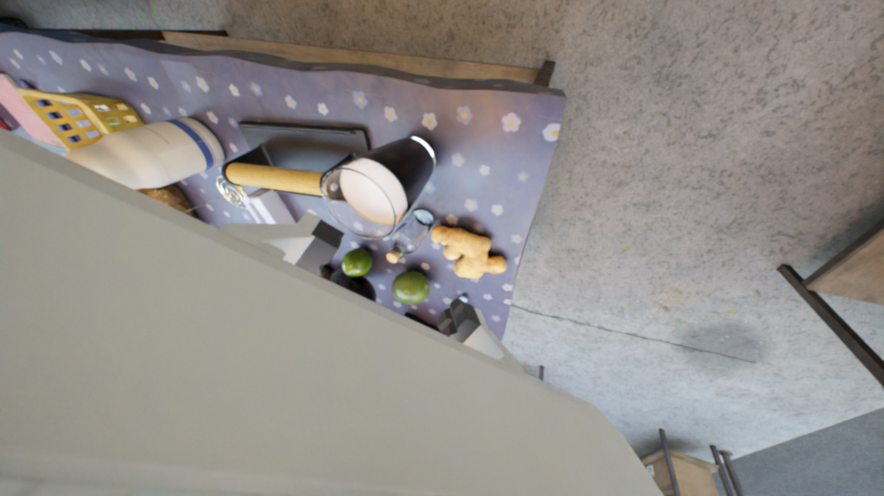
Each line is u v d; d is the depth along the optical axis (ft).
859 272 2.796
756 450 6.057
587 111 2.999
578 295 4.722
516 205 1.165
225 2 3.389
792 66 2.357
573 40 2.665
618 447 0.311
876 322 3.522
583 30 2.600
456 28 2.876
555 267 4.485
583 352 5.668
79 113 1.631
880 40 2.139
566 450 0.229
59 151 1.967
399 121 1.082
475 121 0.998
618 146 3.123
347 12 3.074
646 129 2.945
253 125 1.236
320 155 1.264
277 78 1.119
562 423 0.262
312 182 1.080
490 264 1.327
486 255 1.297
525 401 0.246
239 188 1.635
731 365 4.705
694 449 6.799
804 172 2.783
